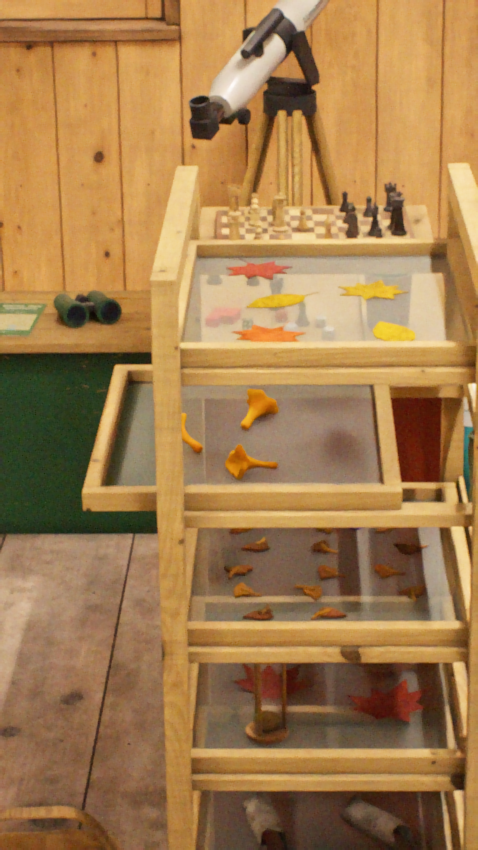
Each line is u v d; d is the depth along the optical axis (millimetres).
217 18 4317
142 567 4208
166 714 2422
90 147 4426
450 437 2828
